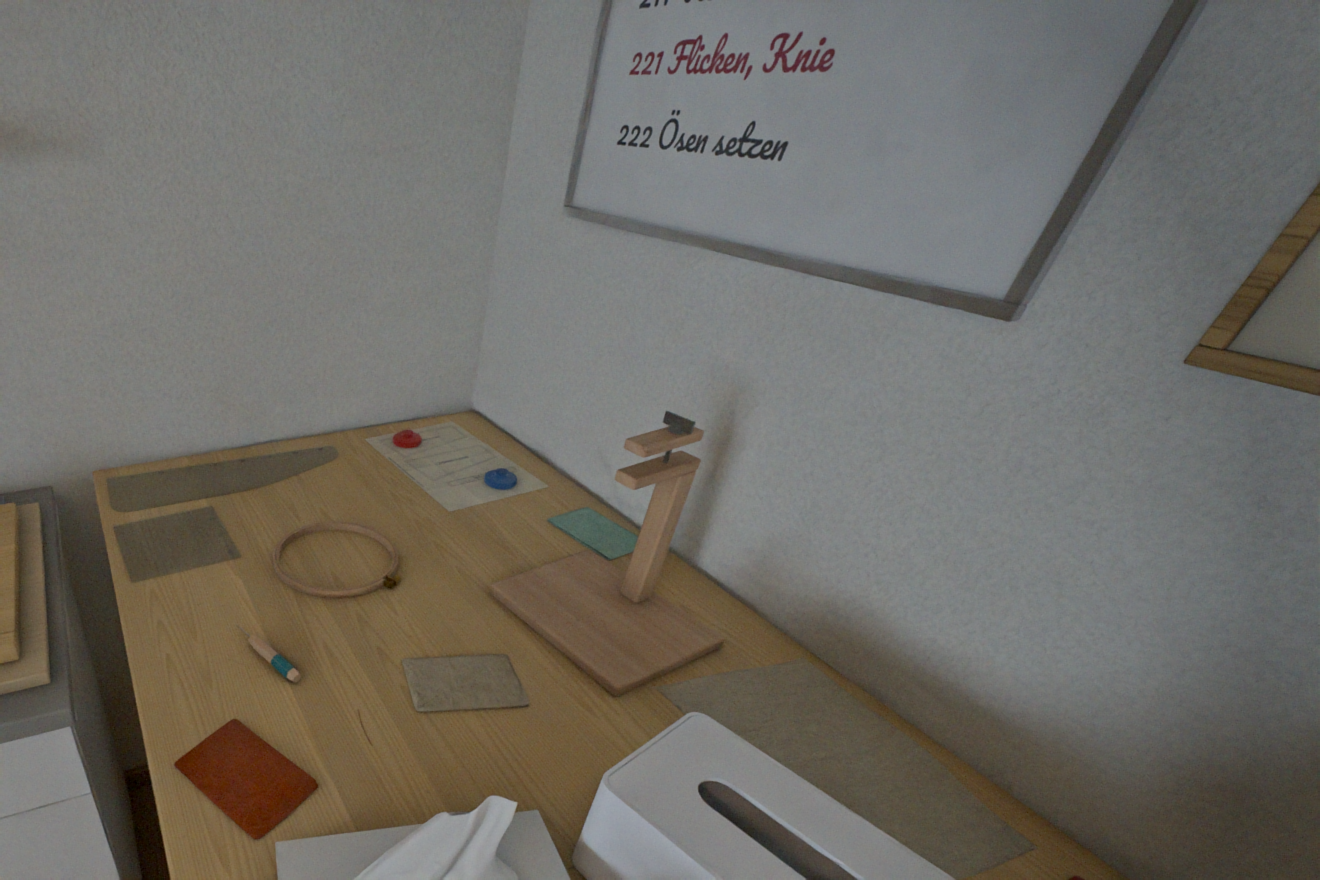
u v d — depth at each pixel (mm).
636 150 911
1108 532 561
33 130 933
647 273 945
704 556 951
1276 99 445
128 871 1219
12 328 1060
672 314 919
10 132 926
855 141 668
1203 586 518
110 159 981
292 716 738
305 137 1050
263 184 1067
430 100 1081
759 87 744
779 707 743
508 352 1283
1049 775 632
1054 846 608
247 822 629
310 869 544
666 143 866
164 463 1232
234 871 594
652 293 943
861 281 683
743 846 486
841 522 764
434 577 943
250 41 960
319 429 1345
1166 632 542
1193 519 516
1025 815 633
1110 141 507
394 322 1272
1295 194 446
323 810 643
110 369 1145
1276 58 442
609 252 1001
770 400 813
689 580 932
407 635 845
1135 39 490
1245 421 484
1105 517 561
